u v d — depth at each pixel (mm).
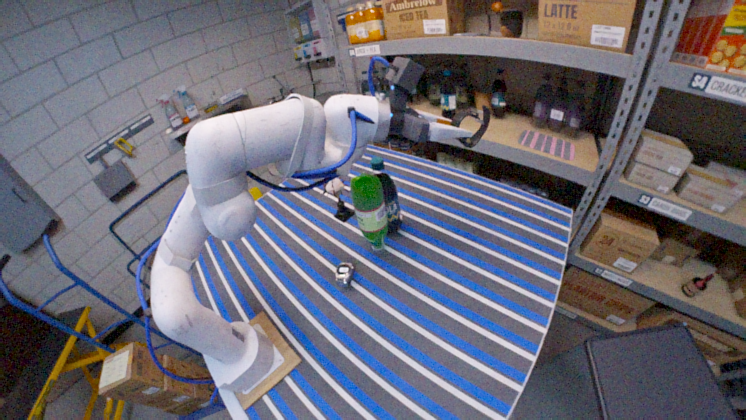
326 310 509
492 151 796
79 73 697
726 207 239
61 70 612
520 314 395
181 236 325
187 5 1018
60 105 670
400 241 632
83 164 877
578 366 408
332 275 586
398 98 359
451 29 683
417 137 366
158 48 1016
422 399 321
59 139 717
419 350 399
